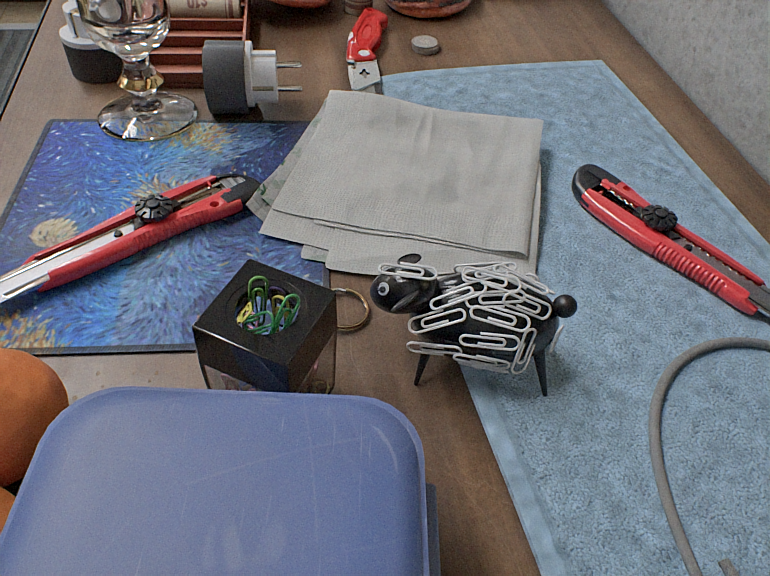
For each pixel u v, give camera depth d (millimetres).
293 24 571
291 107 478
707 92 512
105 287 342
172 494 193
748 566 259
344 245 371
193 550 182
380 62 533
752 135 468
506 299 282
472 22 597
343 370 317
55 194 391
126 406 213
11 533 185
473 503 274
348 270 361
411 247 368
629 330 342
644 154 458
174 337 322
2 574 176
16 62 1873
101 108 461
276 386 243
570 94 509
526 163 410
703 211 417
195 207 372
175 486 195
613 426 300
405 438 214
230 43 441
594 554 258
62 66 497
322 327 254
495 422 298
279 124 458
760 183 449
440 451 290
